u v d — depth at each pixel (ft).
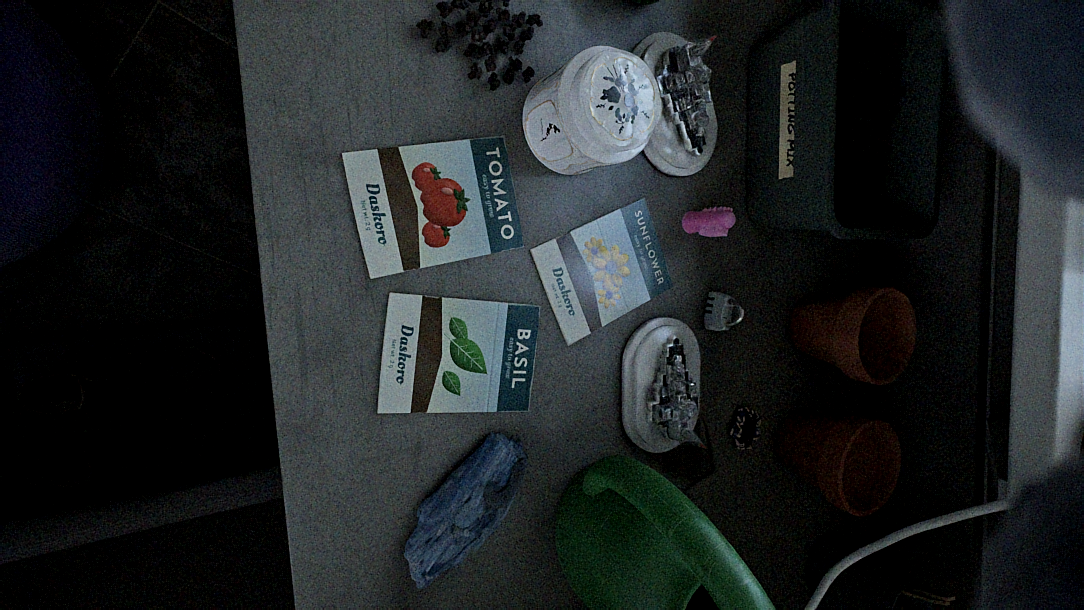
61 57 2.814
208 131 3.463
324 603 1.136
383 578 1.189
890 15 1.452
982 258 1.612
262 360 3.699
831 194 1.307
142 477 3.422
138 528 3.069
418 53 1.143
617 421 1.447
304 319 1.079
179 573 2.635
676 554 1.096
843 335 1.497
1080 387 1.134
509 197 1.251
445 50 1.158
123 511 3.210
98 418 3.296
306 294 1.078
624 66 1.088
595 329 1.383
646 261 1.441
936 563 1.807
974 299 1.636
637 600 1.091
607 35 1.349
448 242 1.193
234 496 3.357
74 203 3.002
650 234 1.440
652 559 1.096
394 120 1.131
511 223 1.257
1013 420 1.157
